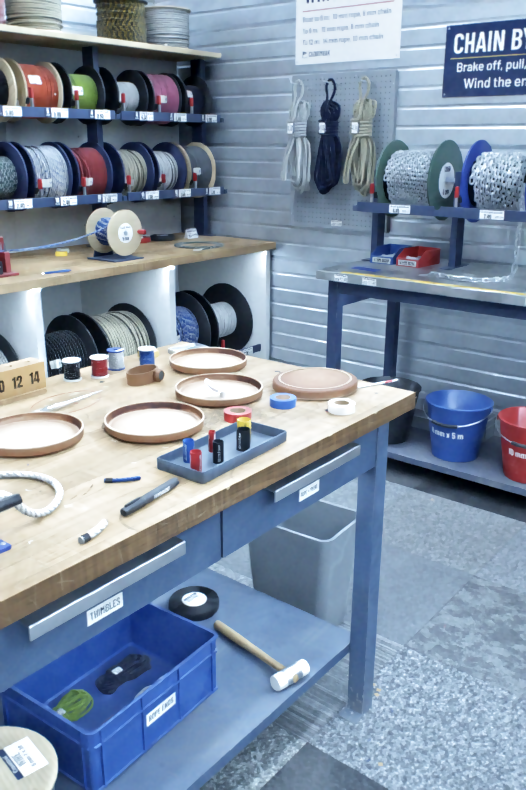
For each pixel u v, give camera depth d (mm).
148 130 4324
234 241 4266
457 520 3049
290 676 1806
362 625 1932
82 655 1829
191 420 1563
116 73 4074
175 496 1246
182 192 4100
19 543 1099
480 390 3730
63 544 1097
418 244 3745
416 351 3898
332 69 3804
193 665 1709
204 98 4252
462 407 3470
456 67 3414
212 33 4206
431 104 3532
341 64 3767
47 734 1561
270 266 4351
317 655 1930
